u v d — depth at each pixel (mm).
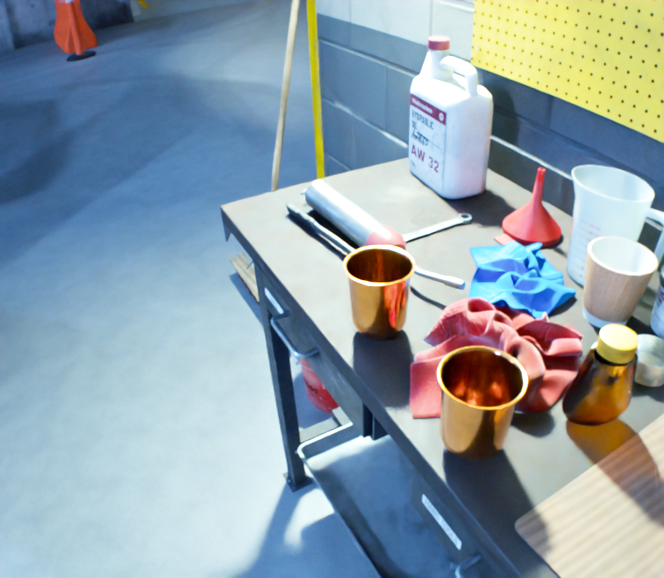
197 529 1582
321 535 1567
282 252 1009
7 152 3983
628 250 822
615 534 574
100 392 2002
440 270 956
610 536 573
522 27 1004
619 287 769
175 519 1607
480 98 1022
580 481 628
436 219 1088
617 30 827
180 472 1735
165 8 8767
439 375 604
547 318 818
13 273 2636
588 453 661
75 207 3145
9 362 2135
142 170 3489
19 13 7327
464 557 732
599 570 544
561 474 641
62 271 2625
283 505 1643
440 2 1207
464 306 771
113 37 7330
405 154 1580
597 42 872
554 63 974
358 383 776
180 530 1579
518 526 589
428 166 1161
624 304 790
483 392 672
